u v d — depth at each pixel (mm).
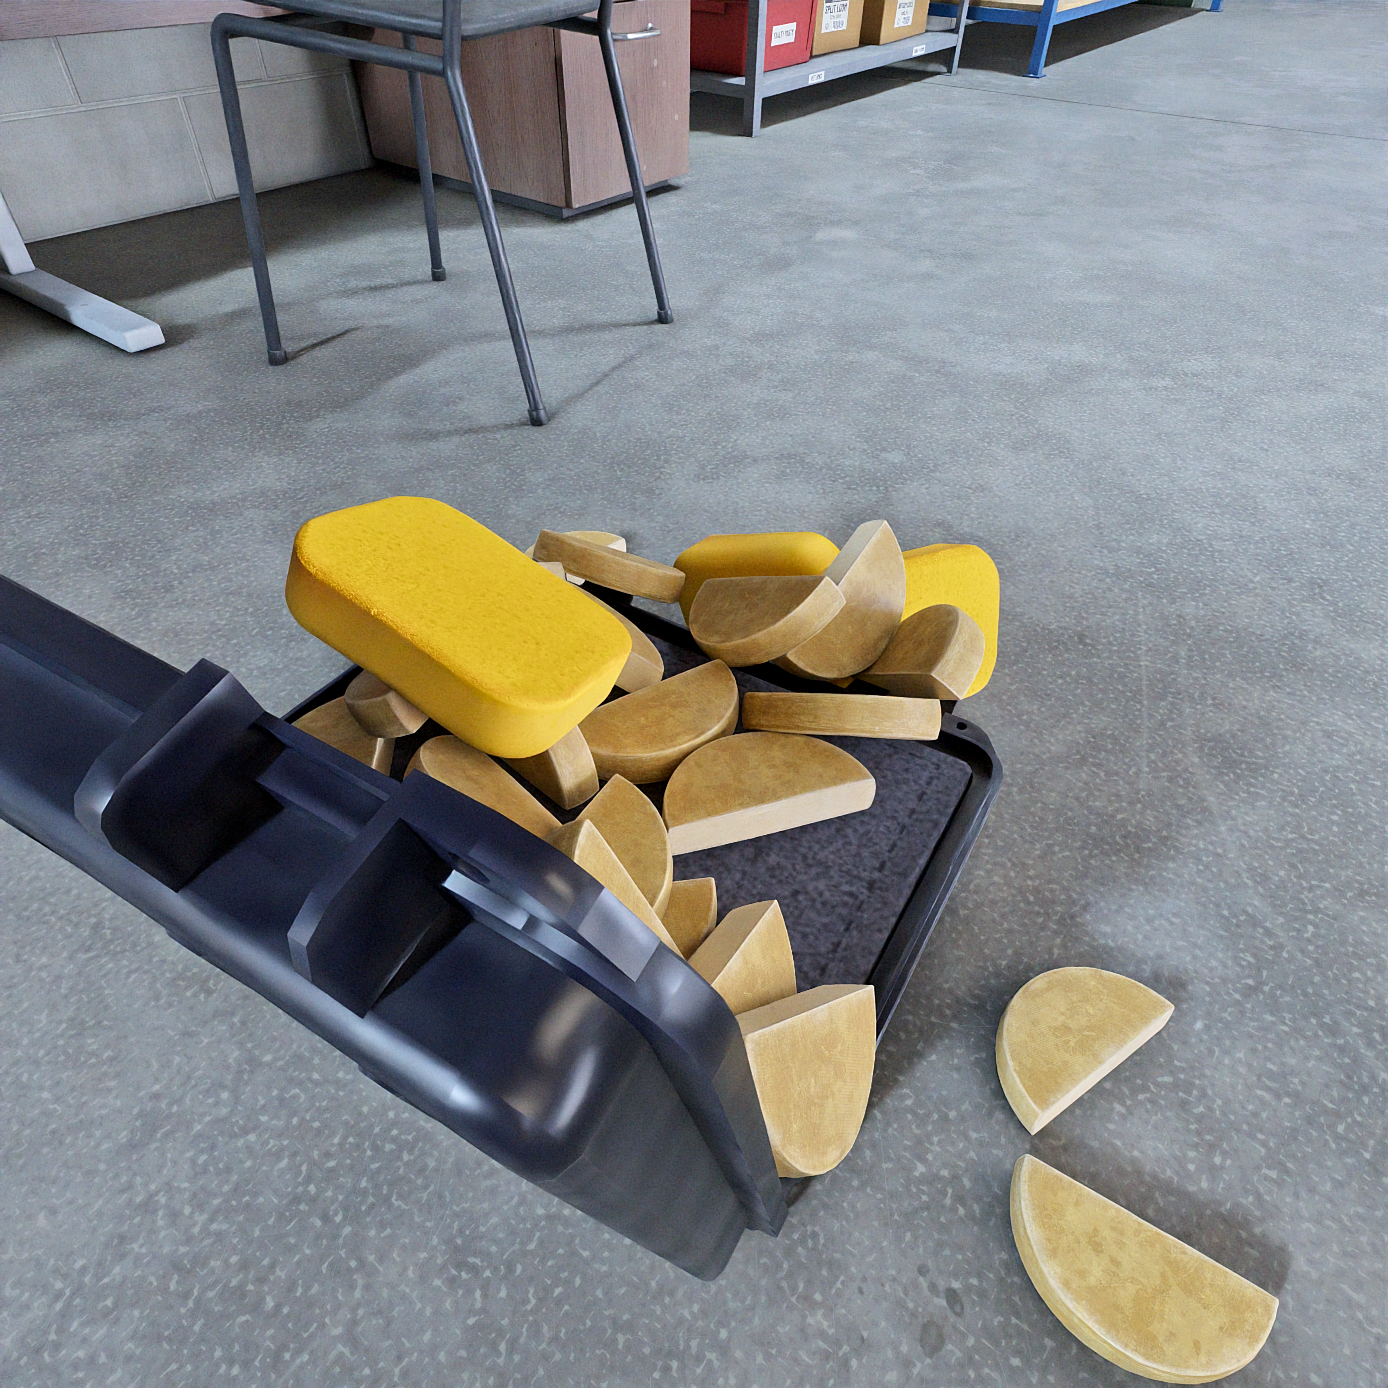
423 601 524
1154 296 1728
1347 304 1701
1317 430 1330
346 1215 553
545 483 1195
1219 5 4687
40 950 682
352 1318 515
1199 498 1186
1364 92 3168
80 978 666
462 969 158
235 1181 567
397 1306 520
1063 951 692
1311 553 1095
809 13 2761
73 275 1723
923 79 3334
